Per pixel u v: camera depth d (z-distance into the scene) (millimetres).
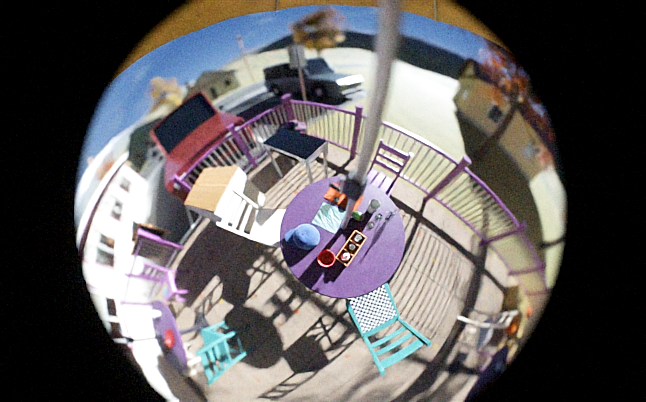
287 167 2259
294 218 966
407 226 1573
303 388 636
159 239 1133
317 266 791
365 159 298
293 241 862
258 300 1273
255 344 974
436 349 669
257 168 2338
